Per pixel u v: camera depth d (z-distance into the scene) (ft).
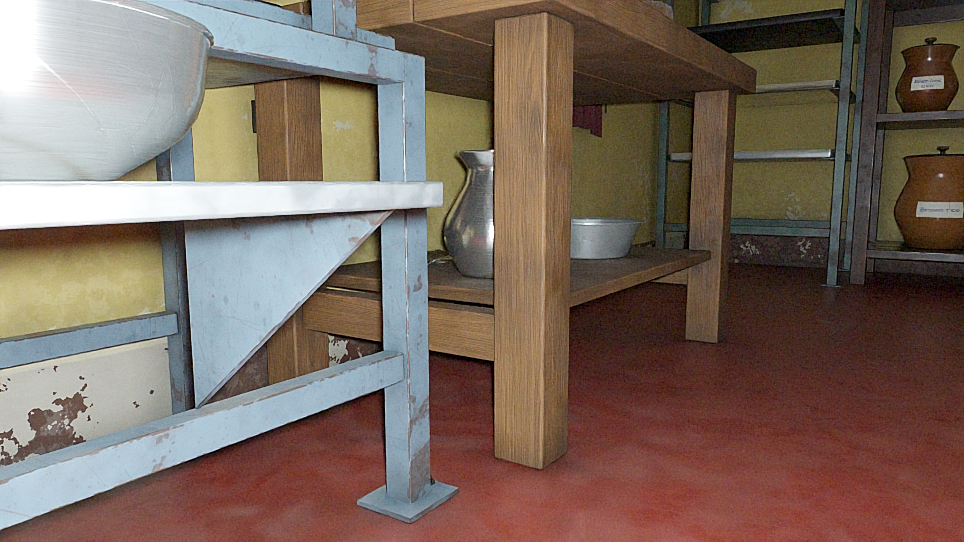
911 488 2.523
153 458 1.573
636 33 2.897
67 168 0.931
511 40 2.531
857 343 4.775
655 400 3.540
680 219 9.383
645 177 8.156
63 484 1.411
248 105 3.454
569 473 2.657
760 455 2.828
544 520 2.289
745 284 7.506
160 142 1.015
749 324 5.412
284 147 3.282
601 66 3.630
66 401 2.826
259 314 1.541
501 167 2.618
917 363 4.250
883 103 8.176
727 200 4.709
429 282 3.228
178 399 3.096
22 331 2.669
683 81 4.180
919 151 8.168
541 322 2.600
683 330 5.198
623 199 7.640
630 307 6.147
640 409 3.400
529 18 2.480
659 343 4.782
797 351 4.553
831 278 7.371
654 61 3.480
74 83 0.835
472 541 2.156
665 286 7.370
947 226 7.174
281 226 1.465
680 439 3.005
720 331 4.815
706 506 2.386
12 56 0.784
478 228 3.211
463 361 4.311
